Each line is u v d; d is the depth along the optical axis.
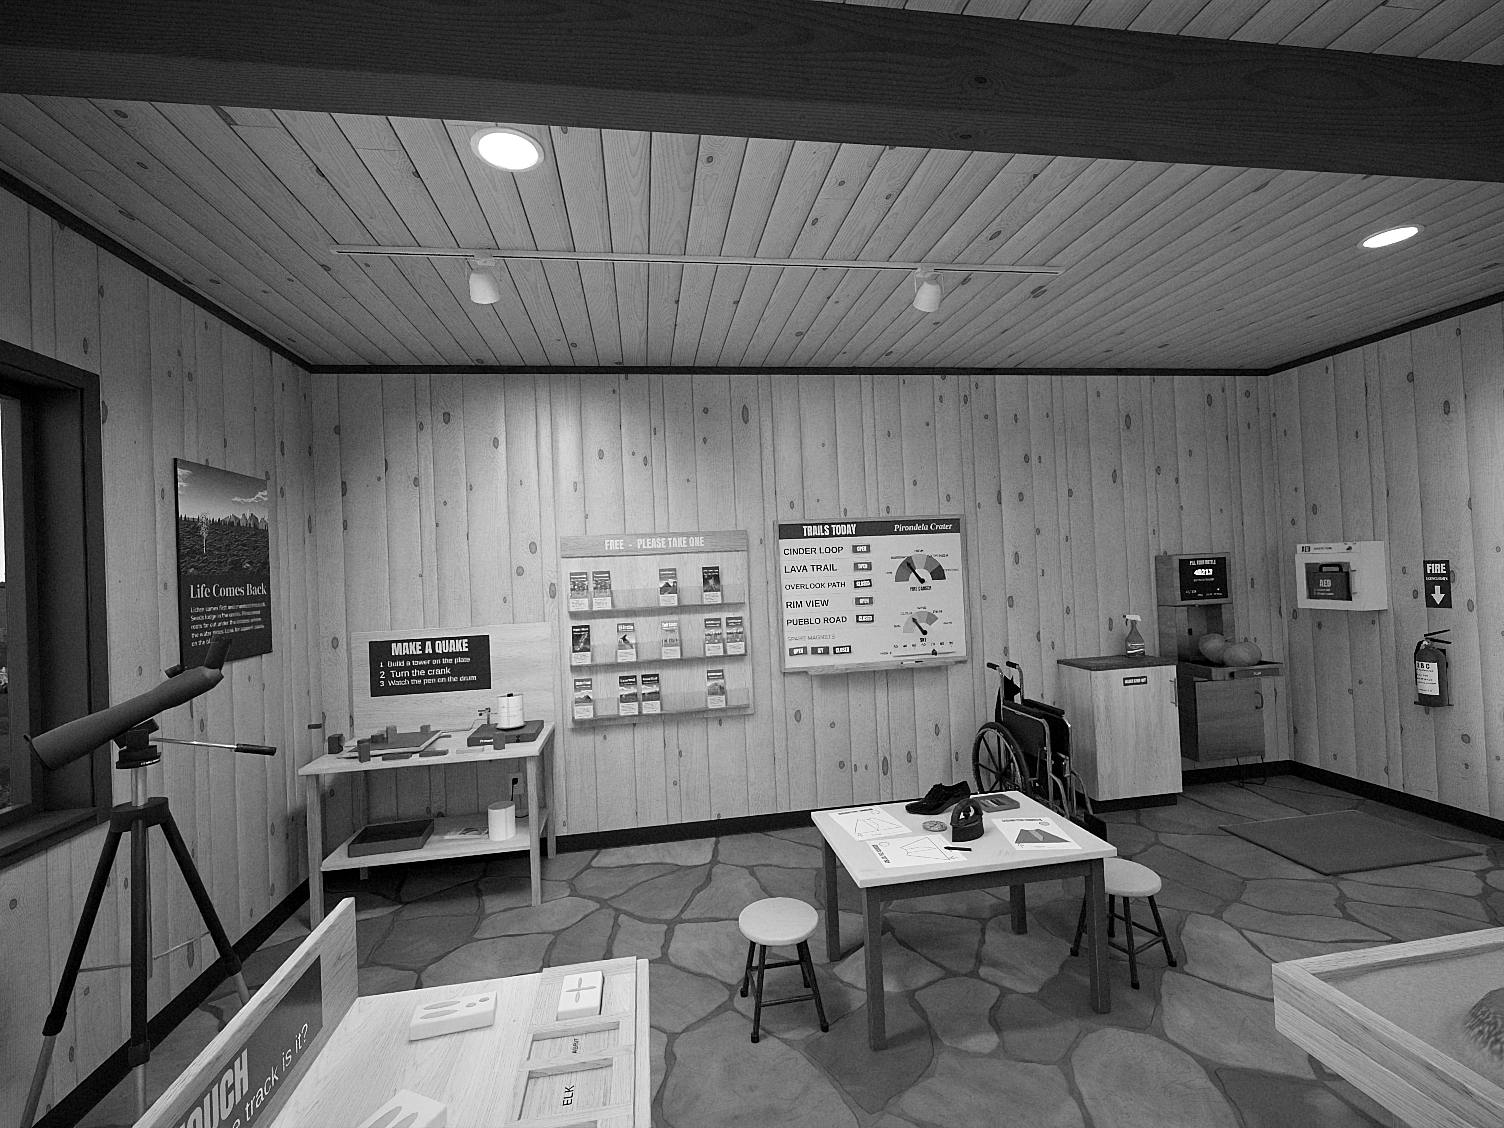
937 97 1.446
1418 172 1.771
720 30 1.373
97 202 2.009
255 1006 0.995
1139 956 2.523
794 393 3.971
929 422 4.103
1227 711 4.051
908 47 1.437
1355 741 4.039
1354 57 1.621
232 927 2.707
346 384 3.581
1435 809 3.634
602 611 3.747
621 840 3.752
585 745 3.736
